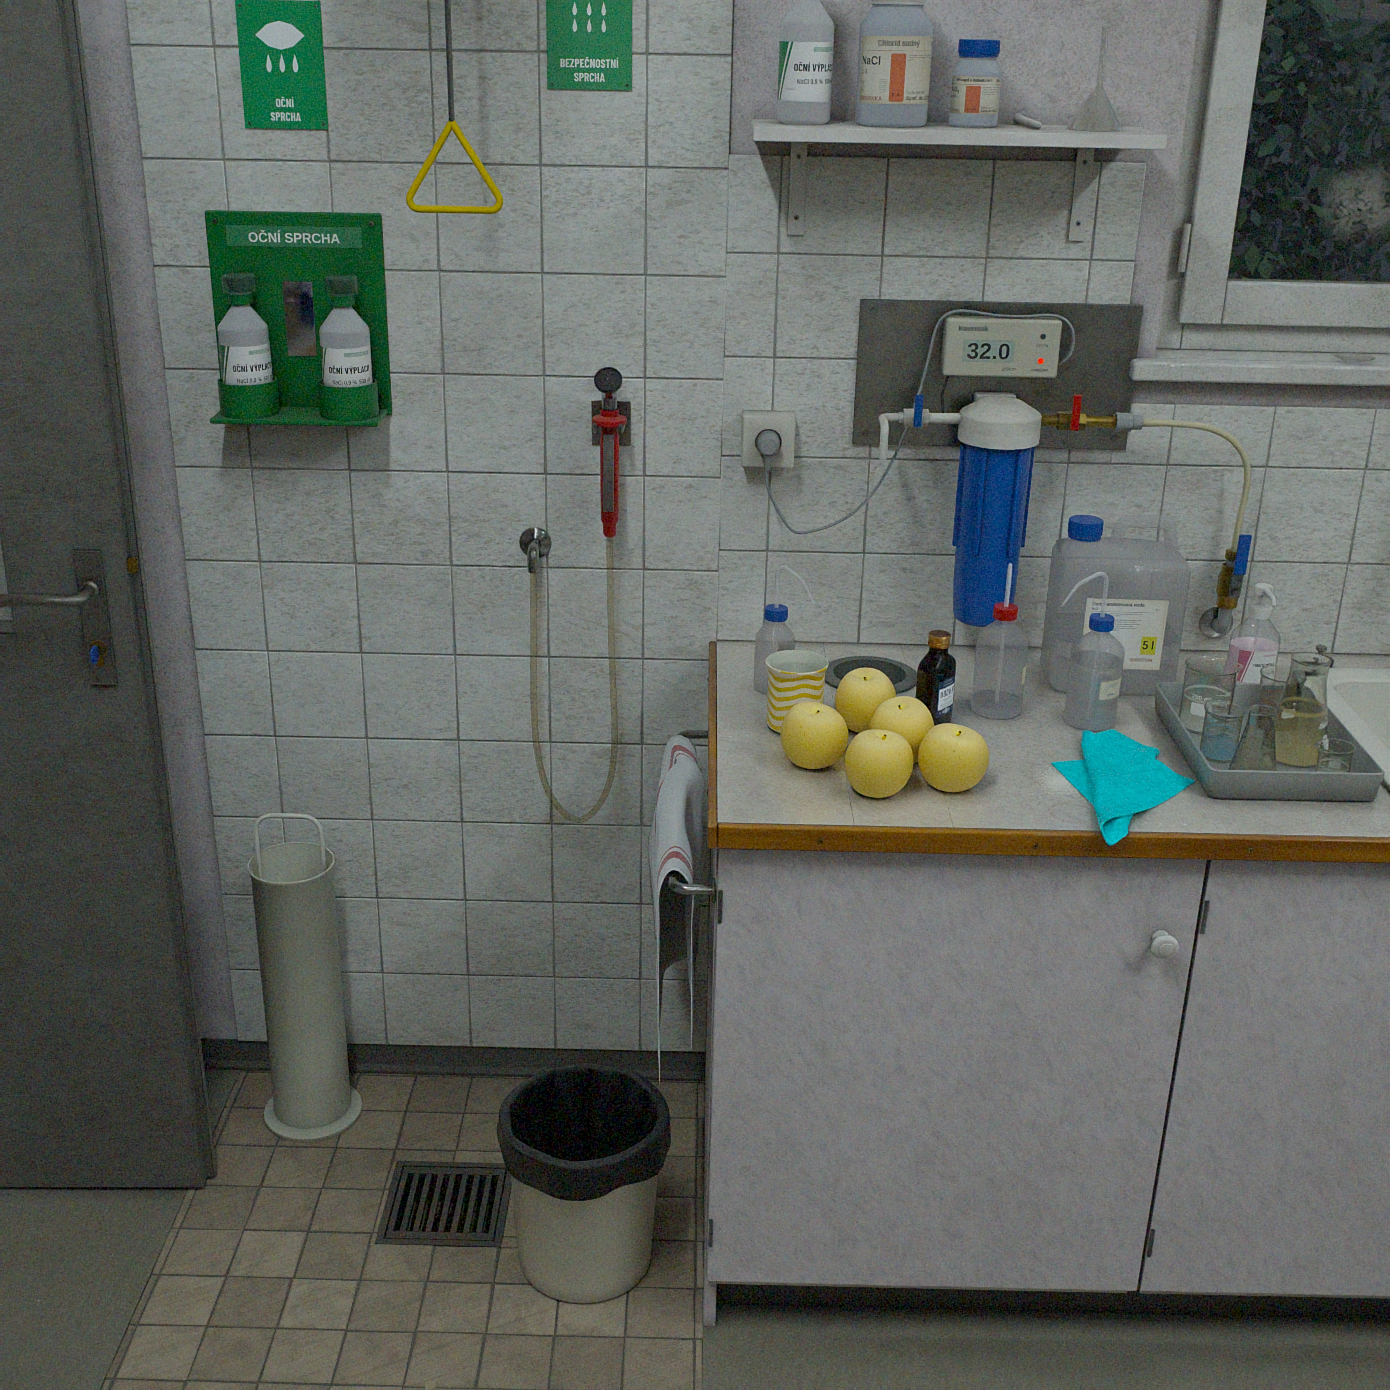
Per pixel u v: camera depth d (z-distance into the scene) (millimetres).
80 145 2050
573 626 2624
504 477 2529
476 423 2496
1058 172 2339
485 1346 2373
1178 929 2113
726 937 2128
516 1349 2368
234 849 2794
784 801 2106
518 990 2897
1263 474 2509
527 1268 2476
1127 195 2350
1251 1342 2402
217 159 2351
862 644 2626
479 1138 2805
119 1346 2361
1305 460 2499
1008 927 2116
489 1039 2939
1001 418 2352
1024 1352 2378
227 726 2703
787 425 2447
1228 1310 2446
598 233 2382
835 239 2381
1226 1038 2178
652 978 2883
